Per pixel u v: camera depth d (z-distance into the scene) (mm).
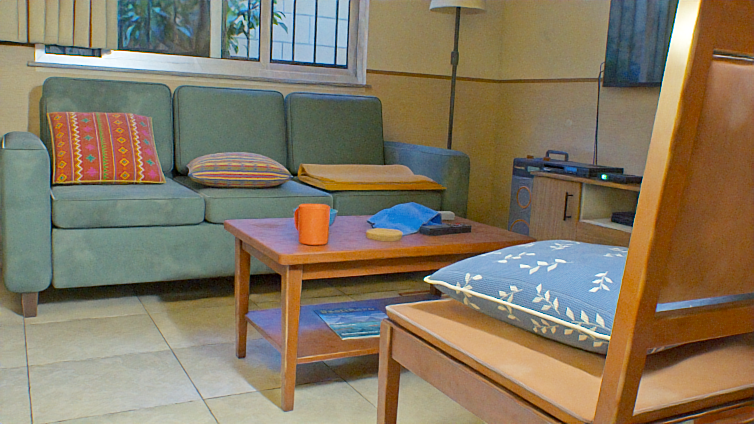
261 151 3158
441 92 3940
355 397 1852
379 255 1755
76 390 1807
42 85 2984
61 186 2550
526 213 3436
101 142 2633
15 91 2940
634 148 3242
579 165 3090
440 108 3954
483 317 1175
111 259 2435
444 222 2219
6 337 2169
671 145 687
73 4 2880
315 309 2155
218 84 3339
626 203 3125
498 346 1034
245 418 1696
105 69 3072
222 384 1892
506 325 1135
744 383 944
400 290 2976
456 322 1144
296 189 2815
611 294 959
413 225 2012
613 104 3347
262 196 2657
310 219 1734
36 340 2157
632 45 3131
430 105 3919
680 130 684
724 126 718
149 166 2667
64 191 2433
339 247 1740
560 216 3098
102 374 1919
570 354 1010
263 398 1816
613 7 3223
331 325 1990
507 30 4039
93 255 2405
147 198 2450
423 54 3847
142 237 2474
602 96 3408
